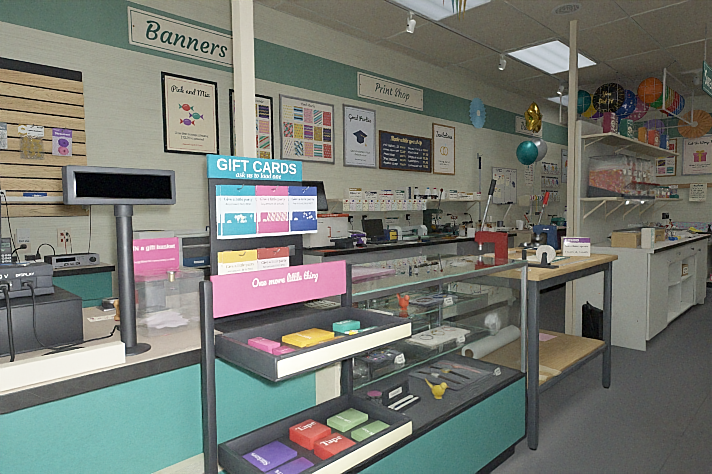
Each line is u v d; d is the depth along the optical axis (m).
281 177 1.346
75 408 0.967
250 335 1.037
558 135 8.023
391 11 3.961
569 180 4.273
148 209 3.206
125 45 3.071
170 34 3.263
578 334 4.280
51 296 1.116
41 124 2.741
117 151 3.055
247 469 0.916
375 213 4.825
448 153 5.705
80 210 2.896
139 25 3.117
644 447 2.360
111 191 0.977
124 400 1.034
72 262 2.579
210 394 0.986
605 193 4.166
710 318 4.996
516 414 2.207
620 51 5.079
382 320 1.154
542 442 2.414
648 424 2.605
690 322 4.834
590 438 2.453
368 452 1.008
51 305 1.060
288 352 0.860
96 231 2.983
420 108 5.279
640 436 2.471
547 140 7.718
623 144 4.660
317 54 4.213
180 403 1.124
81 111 2.884
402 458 1.607
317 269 1.190
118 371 0.925
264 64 3.823
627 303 3.979
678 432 2.512
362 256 3.816
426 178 5.422
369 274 1.733
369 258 3.876
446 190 5.472
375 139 4.769
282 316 1.289
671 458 2.257
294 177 1.379
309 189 1.342
